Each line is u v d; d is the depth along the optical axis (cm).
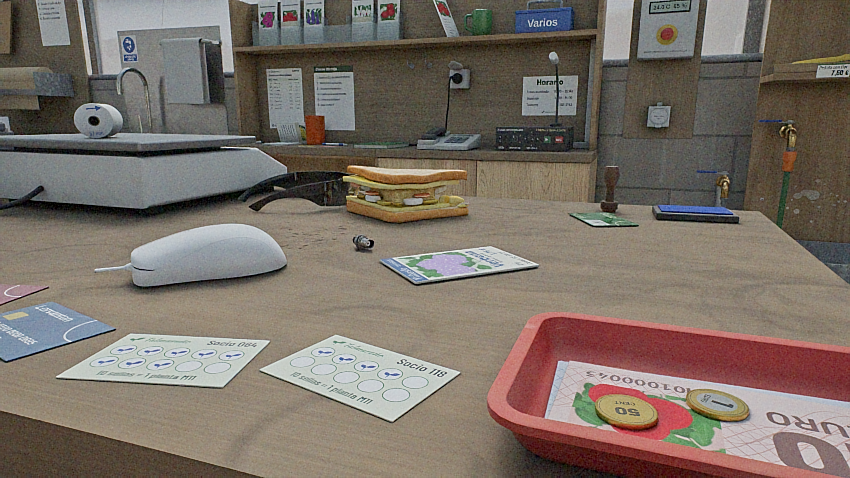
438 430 22.7
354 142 252.3
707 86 200.3
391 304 37.8
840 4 170.0
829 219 181.8
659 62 203.9
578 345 29.1
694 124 204.1
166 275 41.4
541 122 221.3
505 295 39.7
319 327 33.7
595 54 196.7
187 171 74.5
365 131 249.3
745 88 196.4
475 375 27.5
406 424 23.2
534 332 27.2
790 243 56.0
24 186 75.6
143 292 40.5
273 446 21.7
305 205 79.4
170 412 24.2
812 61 163.0
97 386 26.6
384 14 233.5
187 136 83.0
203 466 20.8
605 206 73.5
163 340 31.6
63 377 27.3
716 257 50.5
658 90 205.8
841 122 175.6
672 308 37.2
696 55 199.4
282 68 257.7
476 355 29.8
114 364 28.6
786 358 26.0
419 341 31.6
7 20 305.1
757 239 57.8
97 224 65.4
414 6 230.0
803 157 180.8
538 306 37.5
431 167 207.9
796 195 183.6
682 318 35.4
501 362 29.0
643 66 206.0
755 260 49.5
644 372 27.3
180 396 25.6
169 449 21.5
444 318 35.2
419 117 238.9
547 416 22.9
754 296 39.7
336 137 255.0
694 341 27.3
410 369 27.9
